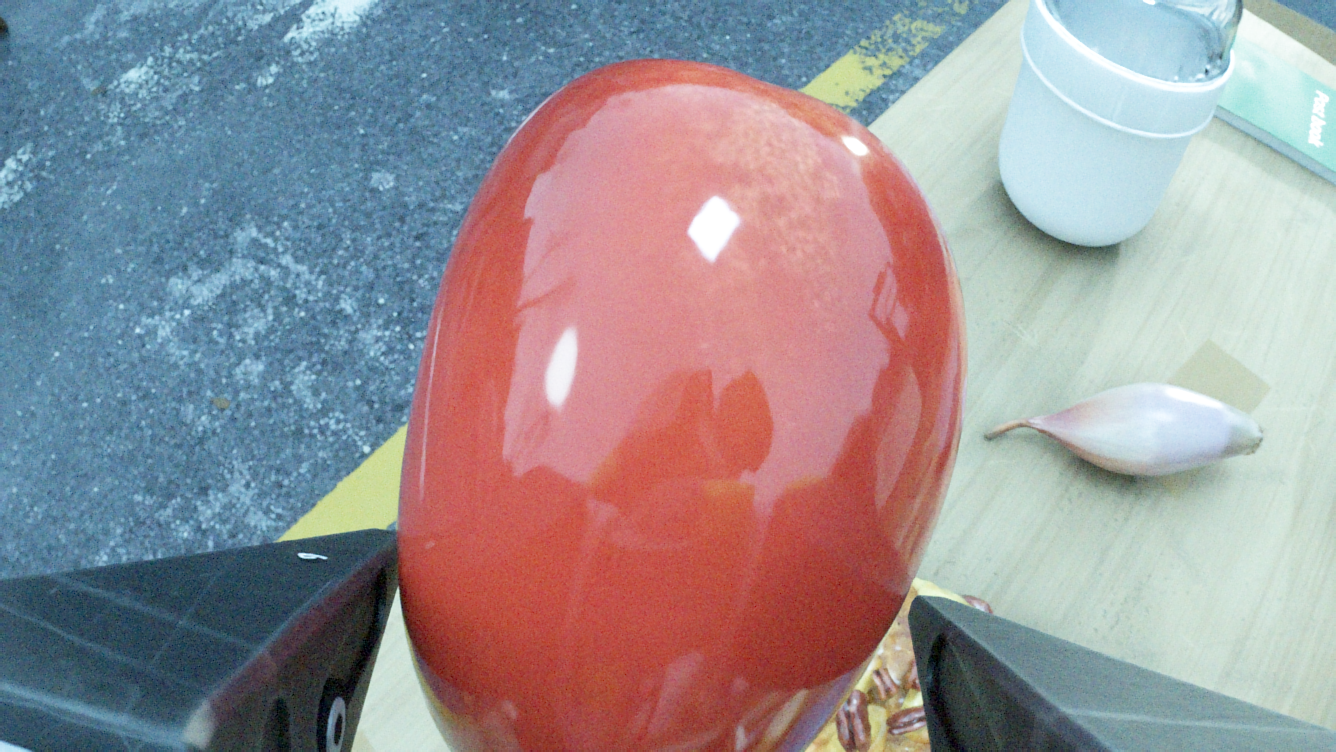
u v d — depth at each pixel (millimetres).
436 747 366
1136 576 415
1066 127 459
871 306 78
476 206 89
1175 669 390
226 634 65
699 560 76
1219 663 391
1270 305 508
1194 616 404
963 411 91
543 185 81
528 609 79
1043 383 472
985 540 424
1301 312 507
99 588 68
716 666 79
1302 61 652
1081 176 472
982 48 619
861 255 78
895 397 80
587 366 75
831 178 79
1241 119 589
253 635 66
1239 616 404
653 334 74
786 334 75
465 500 81
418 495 87
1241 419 412
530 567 78
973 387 469
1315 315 506
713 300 74
